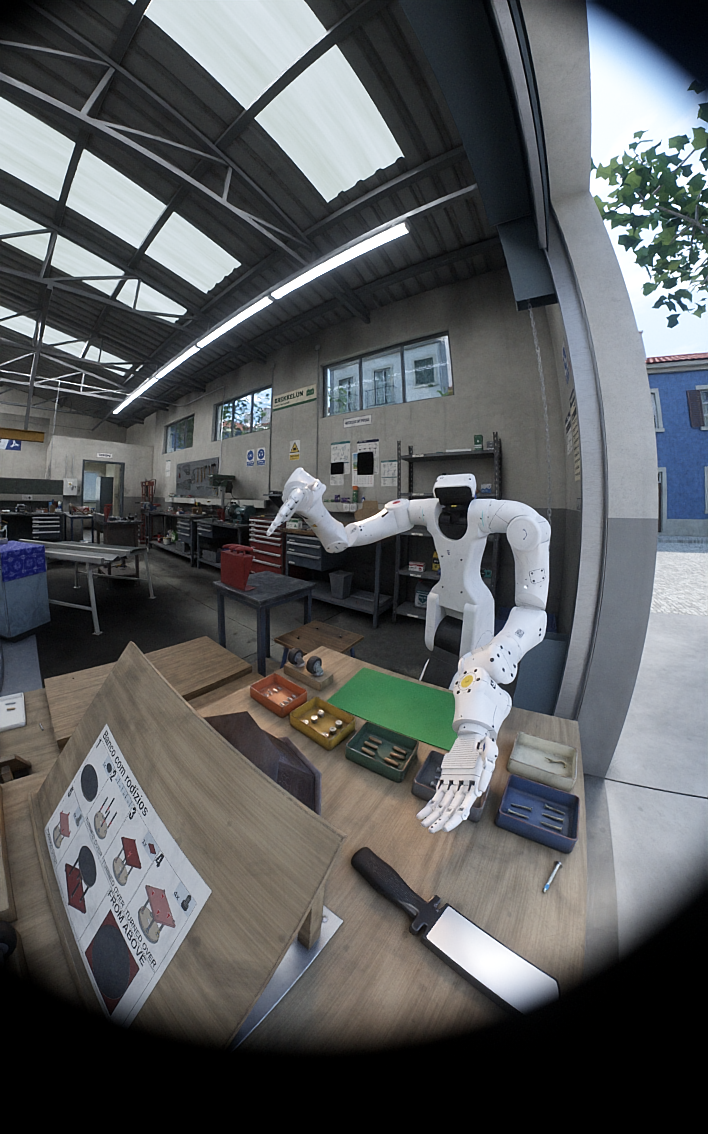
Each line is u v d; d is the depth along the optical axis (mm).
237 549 1448
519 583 700
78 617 2462
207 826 197
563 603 1871
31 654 1680
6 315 3825
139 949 114
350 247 2145
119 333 4551
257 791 209
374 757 479
